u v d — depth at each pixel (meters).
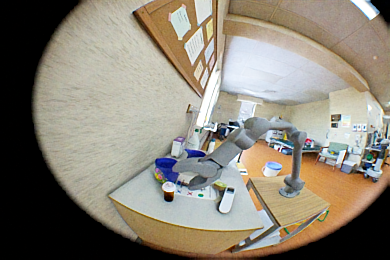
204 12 0.382
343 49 0.761
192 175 0.365
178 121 0.702
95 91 0.112
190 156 0.431
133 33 0.141
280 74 2.362
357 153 0.867
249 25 0.884
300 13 0.585
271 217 0.148
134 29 0.136
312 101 3.675
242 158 2.167
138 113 0.279
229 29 1.019
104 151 0.133
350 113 1.466
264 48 1.550
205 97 2.294
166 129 0.526
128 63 0.180
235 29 1.003
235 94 5.541
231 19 0.845
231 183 0.346
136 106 0.263
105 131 0.147
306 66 1.654
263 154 2.641
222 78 3.562
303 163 1.826
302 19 0.665
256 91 4.269
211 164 0.223
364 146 0.799
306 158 2.212
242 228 0.082
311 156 2.379
